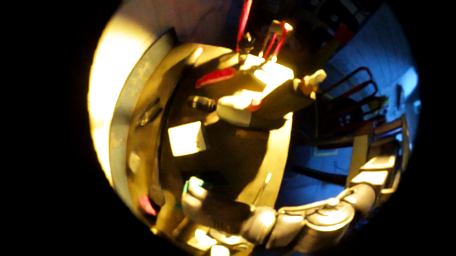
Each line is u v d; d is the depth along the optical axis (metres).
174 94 0.210
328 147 1.063
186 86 0.251
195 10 0.321
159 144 0.146
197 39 0.519
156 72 0.232
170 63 0.262
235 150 0.224
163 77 0.236
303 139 0.971
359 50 1.481
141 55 0.155
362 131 0.325
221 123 0.242
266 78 0.314
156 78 0.225
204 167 0.184
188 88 0.251
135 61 0.135
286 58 0.626
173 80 0.245
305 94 0.105
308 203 0.795
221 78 0.282
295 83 0.108
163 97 0.215
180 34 0.335
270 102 0.138
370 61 1.455
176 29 0.285
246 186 0.188
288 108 0.134
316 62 1.214
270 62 0.376
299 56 0.659
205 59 0.306
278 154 0.245
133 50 0.104
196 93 0.253
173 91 0.207
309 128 1.346
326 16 0.966
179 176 0.148
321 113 1.477
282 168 0.230
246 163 0.217
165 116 0.179
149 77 0.215
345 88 2.355
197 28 0.450
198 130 0.180
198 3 0.298
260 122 0.201
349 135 0.445
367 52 1.311
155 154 0.127
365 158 0.156
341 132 1.124
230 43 1.336
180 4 0.195
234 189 0.177
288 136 0.274
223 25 0.799
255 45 0.638
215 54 0.325
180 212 0.079
